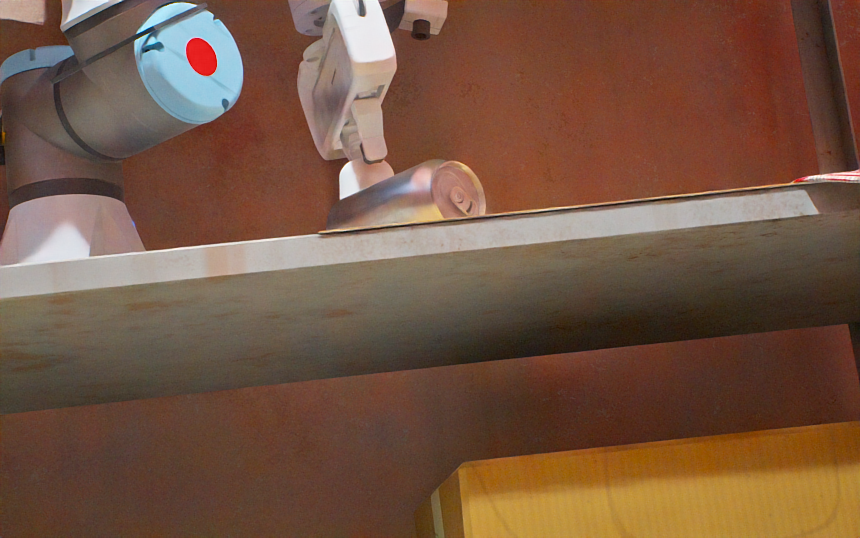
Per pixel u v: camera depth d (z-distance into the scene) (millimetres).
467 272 1228
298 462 1632
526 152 1711
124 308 1211
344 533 1629
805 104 1740
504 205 1689
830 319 1583
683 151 1724
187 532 1600
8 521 1608
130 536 1616
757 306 1482
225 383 1542
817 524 1207
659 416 1676
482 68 1721
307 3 1407
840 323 1610
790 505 1210
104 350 1342
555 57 1754
